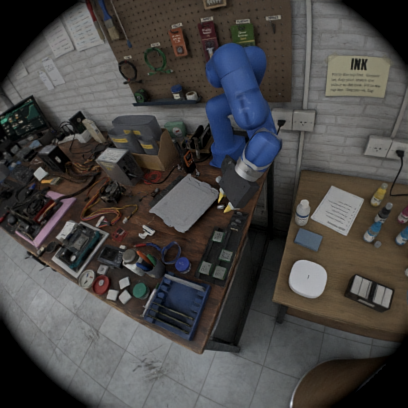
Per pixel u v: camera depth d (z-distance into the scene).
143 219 0.821
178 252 0.673
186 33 0.711
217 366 1.199
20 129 1.492
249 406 1.026
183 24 0.687
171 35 0.712
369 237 0.706
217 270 0.613
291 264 0.759
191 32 0.702
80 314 1.597
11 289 1.905
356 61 0.587
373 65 0.570
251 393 1.068
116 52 0.874
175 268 0.661
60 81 1.185
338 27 0.535
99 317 1.552
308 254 0.766
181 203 0.773
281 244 1.600
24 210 0.990
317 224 0.831
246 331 1.290
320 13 0.525
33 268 2.017
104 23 0.770
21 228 0.955
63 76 1.143
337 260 0.726
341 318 0.611
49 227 0.910
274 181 1.190
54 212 0.964
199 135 0.985
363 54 0.563
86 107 1.305
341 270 0.701
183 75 0.859
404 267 0.643
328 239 0.782
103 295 0.655
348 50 0.575
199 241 0.702
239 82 0.442
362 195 0.859
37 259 0.894
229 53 0.422
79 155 1.288
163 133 0.909
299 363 1.110
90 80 1.098
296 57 0.661
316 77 0.686
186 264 0.628
